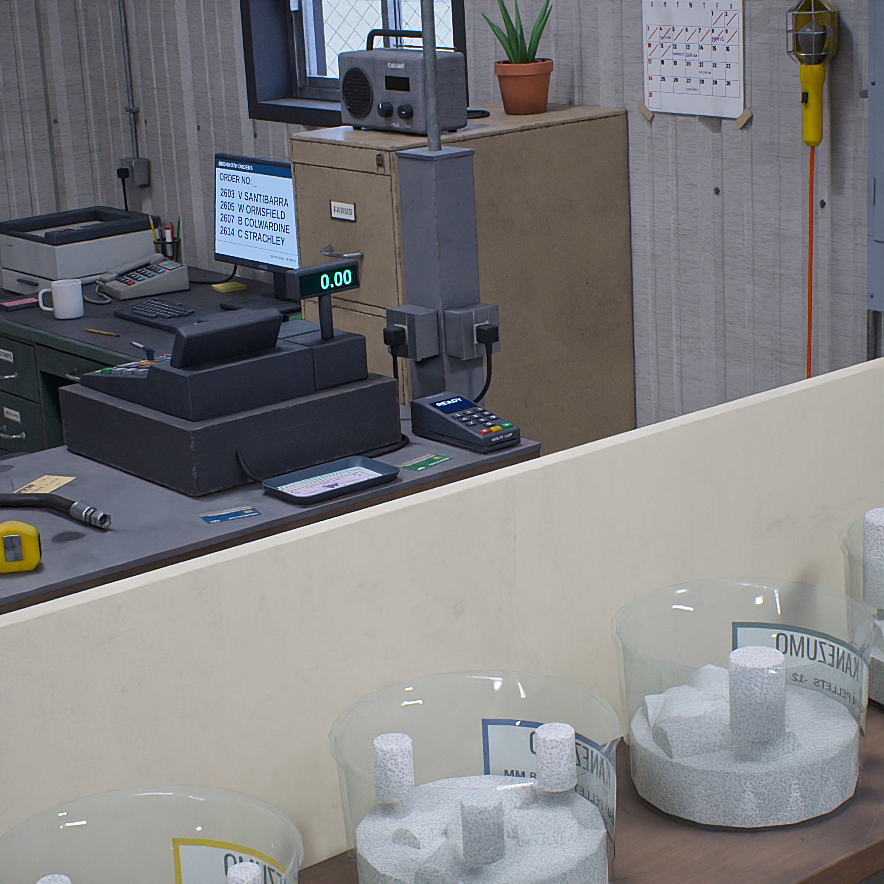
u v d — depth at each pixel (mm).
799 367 4400
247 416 3201
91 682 857
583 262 4639
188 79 6091
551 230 4558
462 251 3516
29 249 6171
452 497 967
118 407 3298
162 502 3162
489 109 4762
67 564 2900
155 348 5130
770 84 4293
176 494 3199
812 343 4374
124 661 866
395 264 4313
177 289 5797
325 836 955
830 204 4236
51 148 6482
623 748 1057
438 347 3535
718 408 1085
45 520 3105
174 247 6125
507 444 3346
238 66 5850
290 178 5350
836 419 1139
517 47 4601
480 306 3525
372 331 4429
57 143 6507
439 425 3391
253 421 3209
